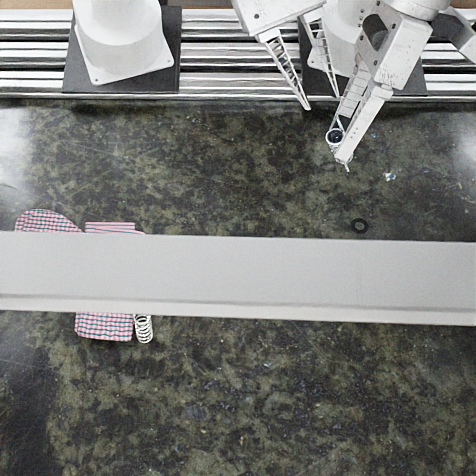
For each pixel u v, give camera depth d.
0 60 1.403
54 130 1.328
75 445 1.025
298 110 1.318
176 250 0.441
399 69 0.942
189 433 1.024
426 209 1.193
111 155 1.290
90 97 1.359
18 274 0.439
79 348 1.101
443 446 0.994
